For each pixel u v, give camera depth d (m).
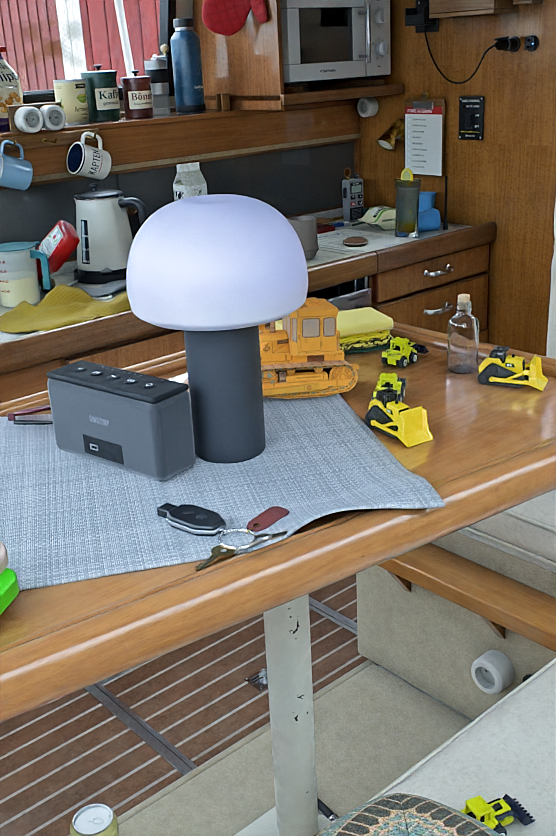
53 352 1.917
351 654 2.195
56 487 0.945
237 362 0.940
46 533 0.853
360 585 1.751
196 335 0.934
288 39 2.627
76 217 2.378
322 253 2.606
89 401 0.962
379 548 0.819
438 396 1.140
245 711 2.024
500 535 1.435
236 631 2.305
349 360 1.288
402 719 1.634
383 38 2.867
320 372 1.139
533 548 1.392
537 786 0.877
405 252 2.569
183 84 2.715
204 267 0.853
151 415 0.910
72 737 1.971
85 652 0.676
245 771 1.534
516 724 0.958
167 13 2.750
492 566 1.482
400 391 1.126
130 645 0.695
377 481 0.905
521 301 2.826
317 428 1.057
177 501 0.902
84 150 2.382
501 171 2.752
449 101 2.821
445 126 2.858
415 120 2.919
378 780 1.501
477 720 0.982
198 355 0.941
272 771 1.531
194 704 2.054
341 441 1.019
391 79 2.964
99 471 0.976
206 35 2.791
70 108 2.479
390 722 1.628
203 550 0.808
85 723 2.011
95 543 0.831
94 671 0.682
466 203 2.879
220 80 2.800
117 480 0.952
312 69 2.710
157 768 1.873
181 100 2.735
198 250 0.854
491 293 2.902
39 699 0.663
